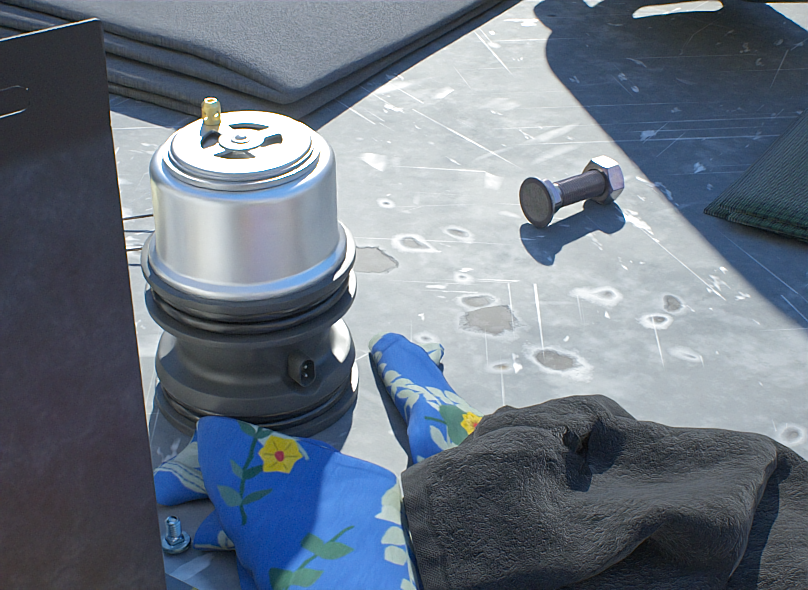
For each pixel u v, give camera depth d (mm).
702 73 933
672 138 853
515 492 530
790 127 859
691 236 756
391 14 972
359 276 723
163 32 910
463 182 808
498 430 551
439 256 740
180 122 875
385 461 600
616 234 758
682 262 733
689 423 620
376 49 927
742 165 823
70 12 944
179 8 950
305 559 511
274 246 567
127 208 784
